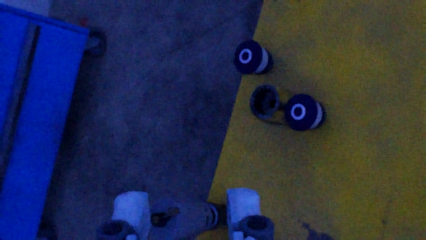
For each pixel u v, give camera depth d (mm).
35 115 1956
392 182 481
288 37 566
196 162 1848
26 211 2040
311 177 532
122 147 2095
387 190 483
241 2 1799
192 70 1906
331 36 534
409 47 484
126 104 2107
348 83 517
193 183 1847
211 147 1814
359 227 495
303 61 551
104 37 2208
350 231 500
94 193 2171
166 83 1980
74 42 2000
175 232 504
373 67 503
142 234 200
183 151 1892
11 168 1940
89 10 2321
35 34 1831
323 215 519
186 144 1886
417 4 483
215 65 1841
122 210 203
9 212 1984
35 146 1992
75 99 2317
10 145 1873
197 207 532
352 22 522
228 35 1819
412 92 478
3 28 1773
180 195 1878
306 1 557
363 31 513
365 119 503
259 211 203
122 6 2185
